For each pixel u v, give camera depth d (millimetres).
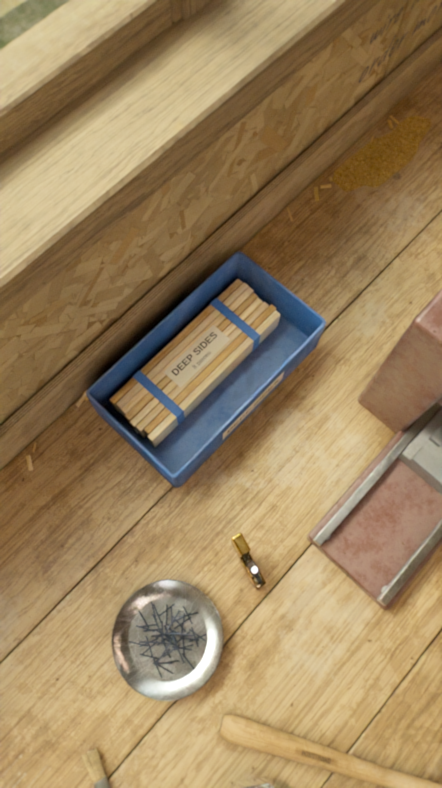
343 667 672
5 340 588
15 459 748
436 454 707
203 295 774
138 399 733
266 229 861
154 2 545
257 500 733
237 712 657
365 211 871
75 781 635
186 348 756
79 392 767
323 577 704
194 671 659
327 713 657
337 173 892
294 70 620
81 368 723
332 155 879
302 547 715
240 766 640
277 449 754
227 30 583
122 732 650
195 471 740
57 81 521
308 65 675
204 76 564
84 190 522
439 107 935
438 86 949
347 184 885
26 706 658
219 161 669
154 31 569
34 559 709
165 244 706
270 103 668
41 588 698
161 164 551
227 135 644
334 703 660
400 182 888
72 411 769
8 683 665
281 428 763
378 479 720
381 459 728
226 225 780
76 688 664
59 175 527
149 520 724
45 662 673
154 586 680
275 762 642
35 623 686
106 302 692
